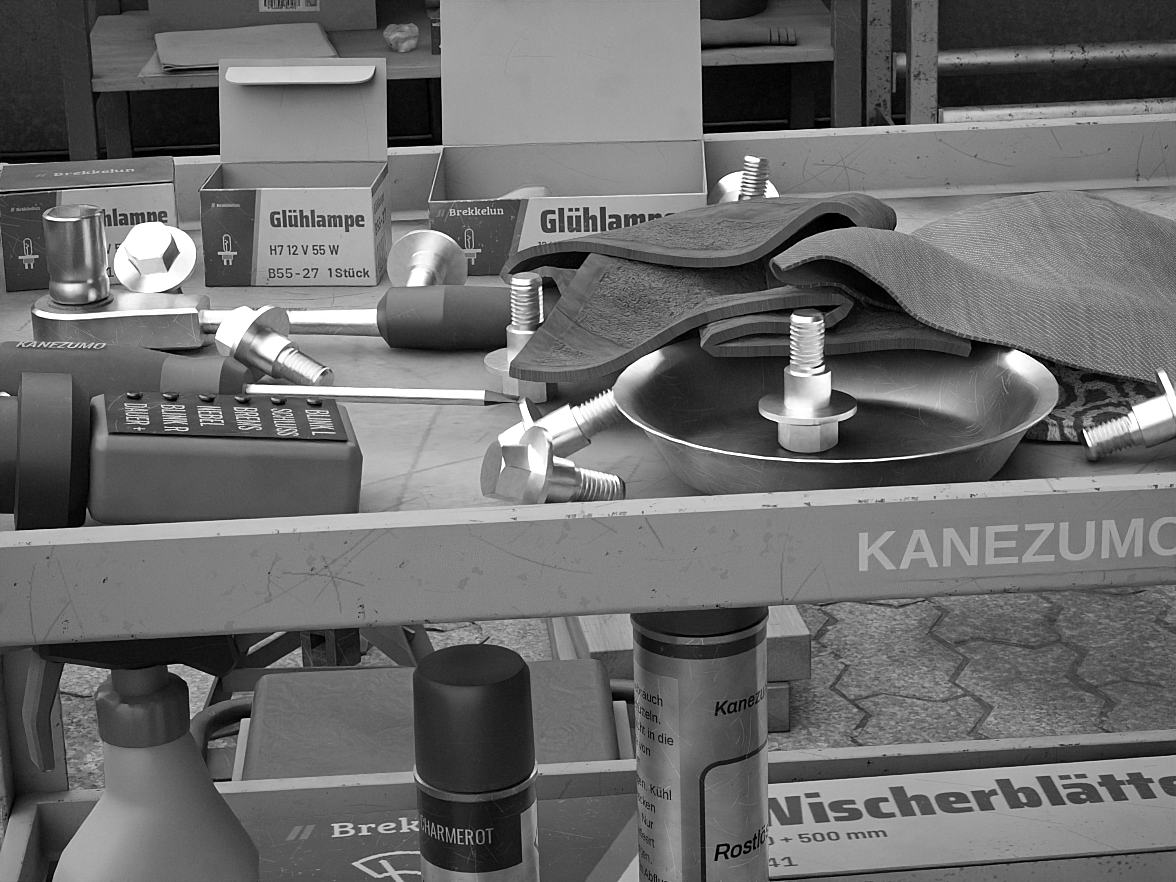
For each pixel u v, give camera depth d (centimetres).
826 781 143.0
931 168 135.6
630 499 98.7
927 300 102.8
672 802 120.2
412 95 477.6
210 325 115.5
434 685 119.1
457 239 124.7
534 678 243.0
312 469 95.1
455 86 133.1
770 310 103.1
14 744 143.4
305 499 95.3
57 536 88.3
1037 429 102.7
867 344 101.5
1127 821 138.0
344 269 124.0
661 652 118.2
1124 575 90.6
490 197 133.7
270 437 95.0
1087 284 108.1
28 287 125.0
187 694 114.2
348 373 112.8
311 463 95.0
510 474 95.2
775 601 90.2
